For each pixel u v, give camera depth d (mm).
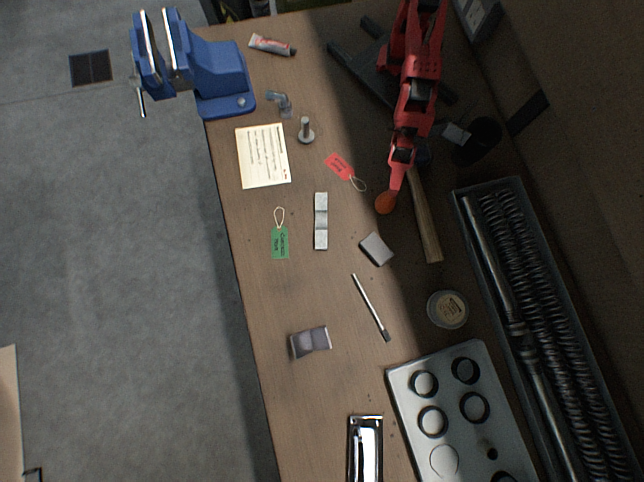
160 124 1567
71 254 1400
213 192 1503
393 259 555
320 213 555
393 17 676
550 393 516
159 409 1281
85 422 1256
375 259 533
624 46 380
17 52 1613
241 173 574
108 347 1323
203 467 1244
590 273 550
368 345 520
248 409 1300
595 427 508
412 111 411
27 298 1348
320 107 616
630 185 415
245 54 634
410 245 563
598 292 544
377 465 468
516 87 602
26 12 1670
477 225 552
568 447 499
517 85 599
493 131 527
